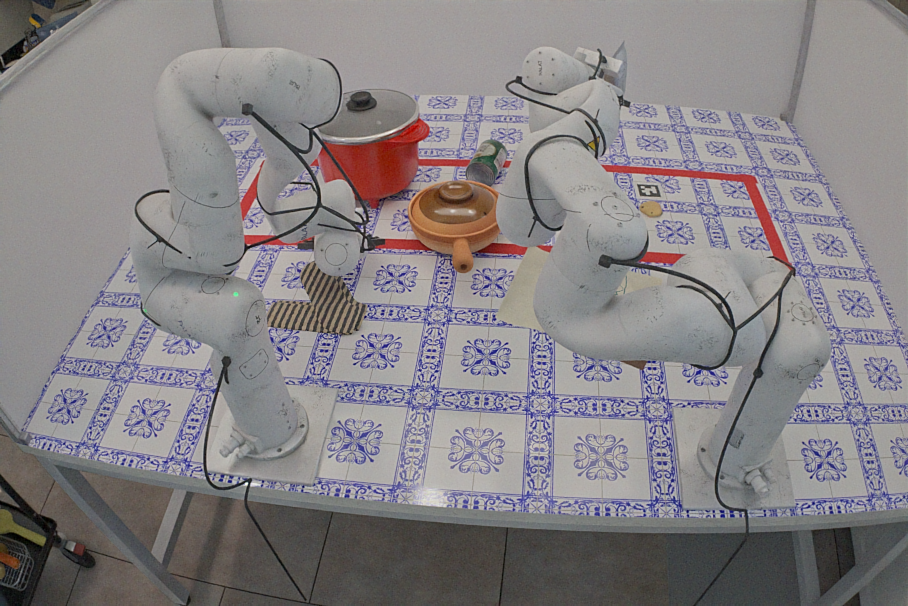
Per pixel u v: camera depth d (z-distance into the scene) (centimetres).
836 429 95.9
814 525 89.8
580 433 99.9
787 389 73.9
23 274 103.8
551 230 73.0
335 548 173.8
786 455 93.6
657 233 134.2
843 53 130.5
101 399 108.7
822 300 117.6
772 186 146.3
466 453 98.5
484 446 99.2
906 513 84.6
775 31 153.2
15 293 101.7
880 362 105.1
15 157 97.5
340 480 96.0
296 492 94.9
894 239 114.0
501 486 94.0
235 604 161.5
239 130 177.2
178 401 107.9
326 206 99.9
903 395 99.1
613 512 89.7
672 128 166.7
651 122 169.1
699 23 156.7
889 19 103.7
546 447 98.4
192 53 69.2
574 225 64.0
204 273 77.2
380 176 137.0
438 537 175.2
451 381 108.7
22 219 102.0
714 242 131.4
